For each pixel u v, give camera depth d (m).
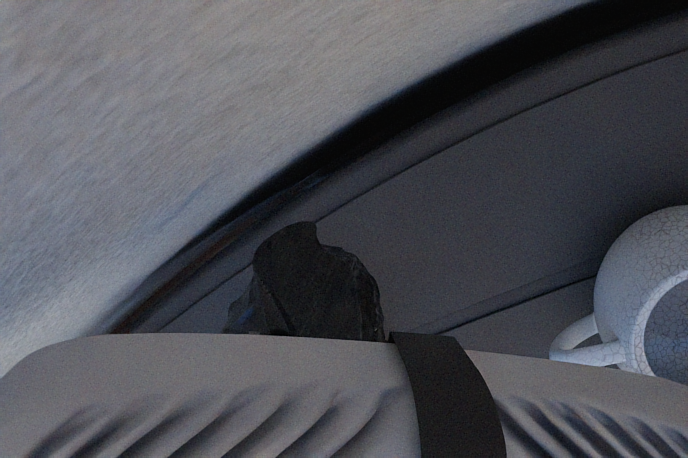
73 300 0.200
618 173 0.271
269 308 0.217
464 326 0.376
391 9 0.089
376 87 0.212
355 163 0.317
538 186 0.292
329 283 0.196
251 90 0.096
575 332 0.310
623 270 0.260
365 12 0.083
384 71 0.176
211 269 0.400
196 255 0.857
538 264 0.328
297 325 0.204
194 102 0.079
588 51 0.228
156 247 0.271
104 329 0.741
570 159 0.274
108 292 0.292
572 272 0.327
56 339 0.283
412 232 0.336
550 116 0.259
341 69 0.129
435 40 0.159
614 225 0.294
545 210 0.301
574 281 0.331
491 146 0.282
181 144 0.102
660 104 0.233
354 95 0.200
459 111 0.275
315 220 0.350
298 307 0.202
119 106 0.057
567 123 0.259
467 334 0.380
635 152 0.258
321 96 0.156
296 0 0.058
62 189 0.070
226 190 0.254
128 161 0.085
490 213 0.313
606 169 0.271
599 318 0.294
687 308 0.308
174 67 0.057
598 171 0.274
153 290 0.880
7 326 0.128
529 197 0.298
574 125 0.259
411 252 0.346
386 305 0.381
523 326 0.363
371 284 0.214
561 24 0.322
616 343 0.273
